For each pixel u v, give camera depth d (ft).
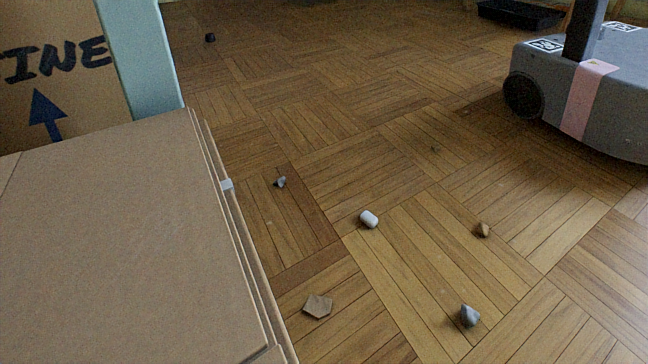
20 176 0.855
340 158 1.945
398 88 2.718
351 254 1.397
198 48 3.560
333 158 1.945
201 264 0.619
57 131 1.333
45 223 0.715
